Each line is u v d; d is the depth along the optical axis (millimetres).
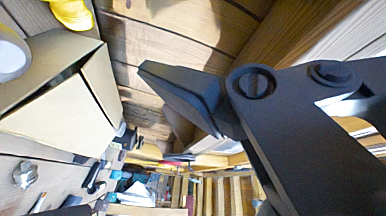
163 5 221
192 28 264
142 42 298
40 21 122
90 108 166
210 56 329
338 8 62
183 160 416
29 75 91
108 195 570
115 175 597
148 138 1006
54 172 207
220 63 346
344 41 69
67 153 241
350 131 428
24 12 102
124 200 1772
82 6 134
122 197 1747
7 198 125
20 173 131
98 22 245
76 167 284
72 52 131
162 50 320
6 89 75
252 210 2122
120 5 217
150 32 274
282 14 171
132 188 2021
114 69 378
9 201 127
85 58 195
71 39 144
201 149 348
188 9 227
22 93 80
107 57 190
